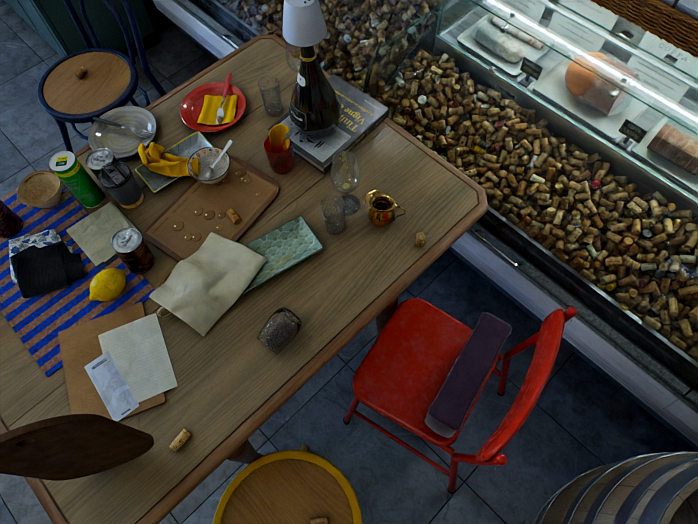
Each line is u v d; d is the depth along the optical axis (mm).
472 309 2183
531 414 1981
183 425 1247
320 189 1556
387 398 1556
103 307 1388
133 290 1409
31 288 1383
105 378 1298
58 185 1531
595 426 1957
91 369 1309
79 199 1505
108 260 1451
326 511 1424
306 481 1461
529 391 1236
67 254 1431
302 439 1954
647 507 1055
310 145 1597
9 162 2587
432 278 2252
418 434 1517
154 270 1441
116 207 1527
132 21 2018
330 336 1344
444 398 1356
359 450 1932
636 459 1329
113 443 1064
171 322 1369
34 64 2903
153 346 1334
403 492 1864
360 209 1521
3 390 1294
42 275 1391
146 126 1672
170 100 1733
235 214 1482
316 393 2034
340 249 1461
